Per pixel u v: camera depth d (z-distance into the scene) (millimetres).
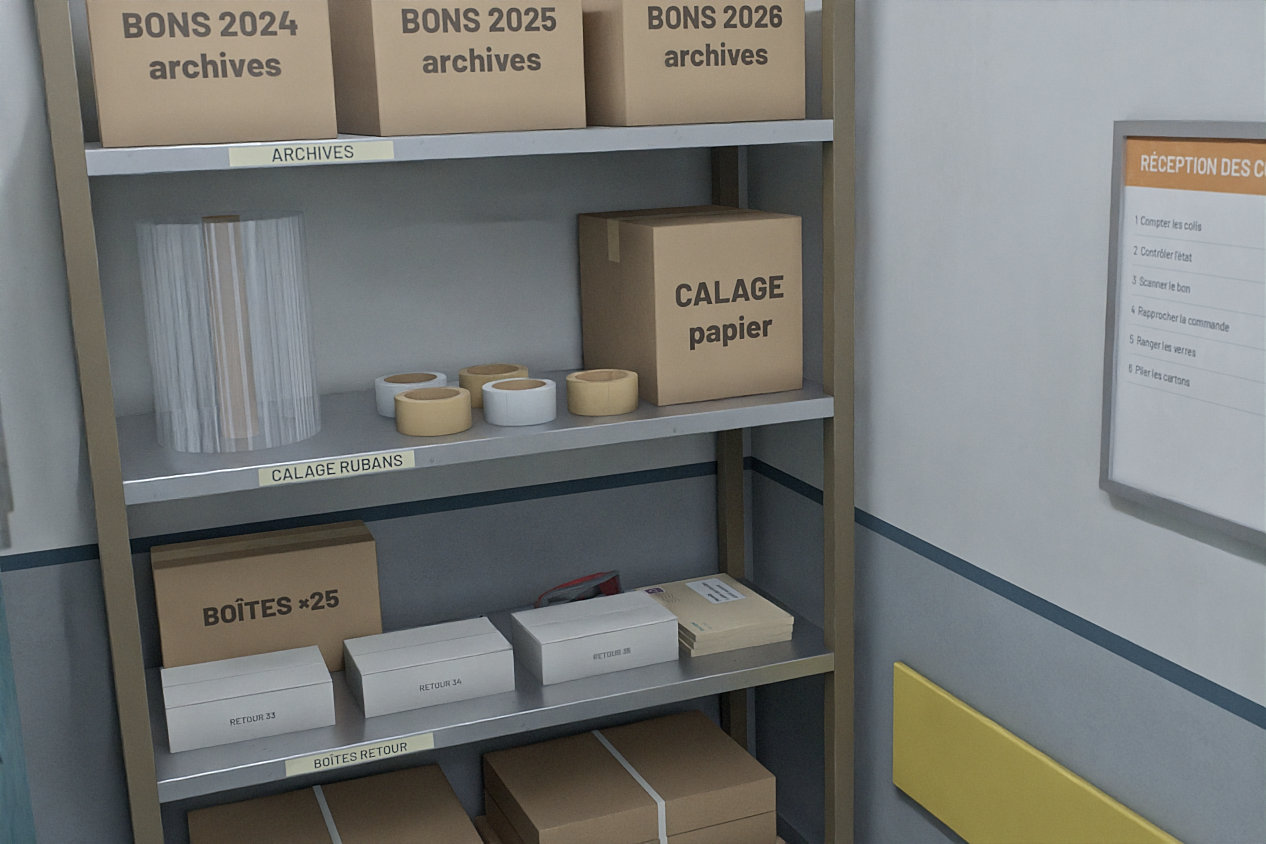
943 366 1989
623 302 2178
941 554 2046
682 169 2437
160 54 1735
